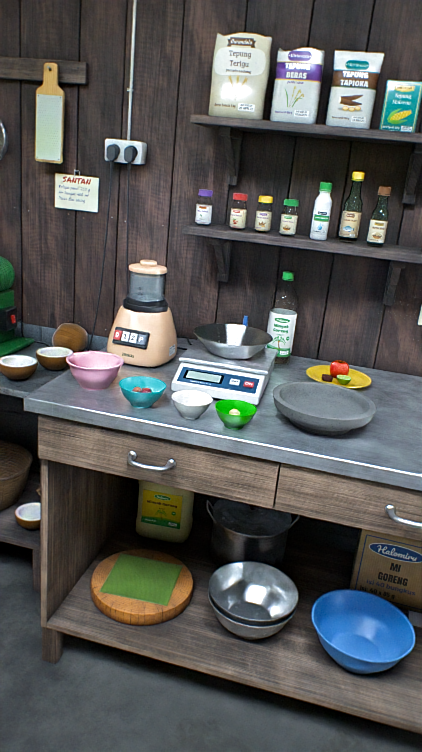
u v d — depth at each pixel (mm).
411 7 1603
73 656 1745
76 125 1921
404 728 1475
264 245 1884
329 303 1886
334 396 1519
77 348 2009
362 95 1610
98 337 2121
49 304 2132
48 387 1503
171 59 1791
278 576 1787
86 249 2036
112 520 2053
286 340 1811
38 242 2073
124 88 1850
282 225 1695
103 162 1934
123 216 1970
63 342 1994
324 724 1610
